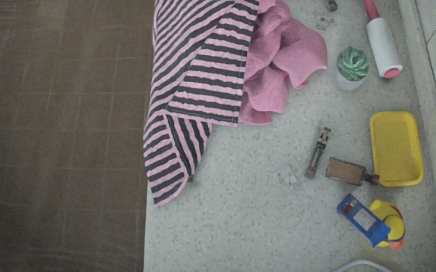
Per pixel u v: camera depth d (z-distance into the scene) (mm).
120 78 1782
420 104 773
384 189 704
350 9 889
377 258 648
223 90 757
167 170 722
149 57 1831
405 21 846
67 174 1576
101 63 1817
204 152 745
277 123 770
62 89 1757
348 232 671
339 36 857
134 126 1676
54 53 1844
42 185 1551
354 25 869
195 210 695
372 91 796
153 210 695
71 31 1900
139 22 1918
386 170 717
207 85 758
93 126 1676
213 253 660
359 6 892
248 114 751
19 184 1550
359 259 646
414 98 787
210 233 676
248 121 747
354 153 738
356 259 649
